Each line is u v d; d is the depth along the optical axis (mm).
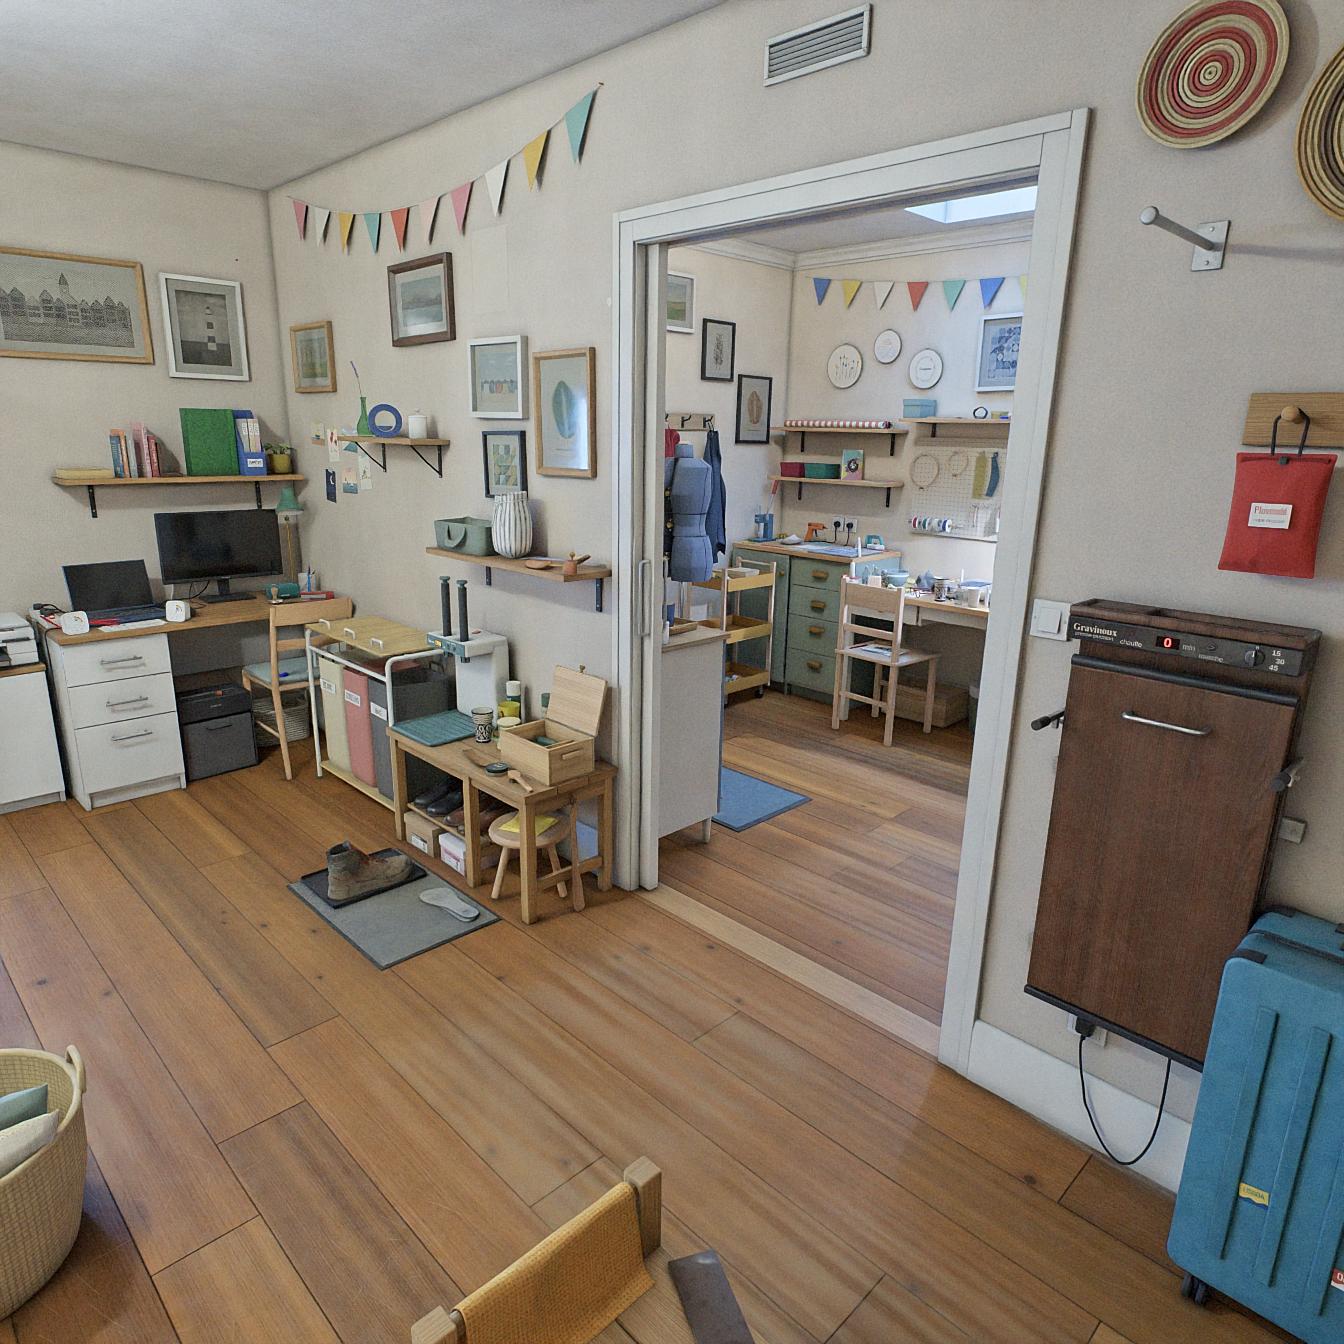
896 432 5111
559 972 2698
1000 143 1844
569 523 3071
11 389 3729
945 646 5272
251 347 4343
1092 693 1820
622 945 2845
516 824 3093
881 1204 1912
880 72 2010
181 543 4152
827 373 5500
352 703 3777
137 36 2546
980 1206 1912
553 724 3126
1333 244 1503
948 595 4743
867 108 2047
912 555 5323
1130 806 1806
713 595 5653
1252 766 1639
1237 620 1674
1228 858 1695
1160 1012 1837
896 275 5089
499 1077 2259
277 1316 1645
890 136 2020
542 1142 2058
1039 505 1916
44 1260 1669
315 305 4105
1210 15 1548
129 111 3175
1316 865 1676
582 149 2717
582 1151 2034
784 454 5857
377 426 3642
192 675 4454
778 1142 2072
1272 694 1598
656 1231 1279
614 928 2941
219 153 3657
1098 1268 1776
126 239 3904
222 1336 1608
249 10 2369
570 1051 2359
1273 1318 1590
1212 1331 1655
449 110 3095
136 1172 1952
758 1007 2555
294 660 4366
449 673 3820
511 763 3026
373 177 3571
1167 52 1602
